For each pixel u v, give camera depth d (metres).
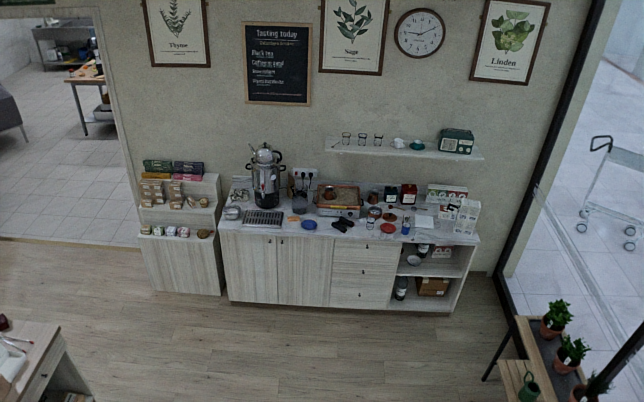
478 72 2.678
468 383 2.935
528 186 3.174
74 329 3.197
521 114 2.837
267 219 2.948
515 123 2.882
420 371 3.019
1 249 3.876
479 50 2.581
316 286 3.217
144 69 2.804
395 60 2.681
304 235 2.883
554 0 2.369
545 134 2.914
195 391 2.845
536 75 2.662
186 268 3.375
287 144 3.101
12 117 5.263
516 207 3.315
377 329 3.322
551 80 2.673
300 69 2.747
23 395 1.874
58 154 5.335
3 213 4.322
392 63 2.694
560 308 2.257
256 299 3.350
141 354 3.059
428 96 2.813
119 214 4.377
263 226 2.889
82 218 4.303
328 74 2.767
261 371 2.997
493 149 3.018
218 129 3.057
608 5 2.352
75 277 3.640
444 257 3.282
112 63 2.785
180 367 2.991
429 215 3.060
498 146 3.000
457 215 2.847
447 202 3.169
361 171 3.203
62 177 4.906
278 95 2.866
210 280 3.442
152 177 3.193
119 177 4.931
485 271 3.755
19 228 4.137
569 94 2.659
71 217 4.310
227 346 3.157
